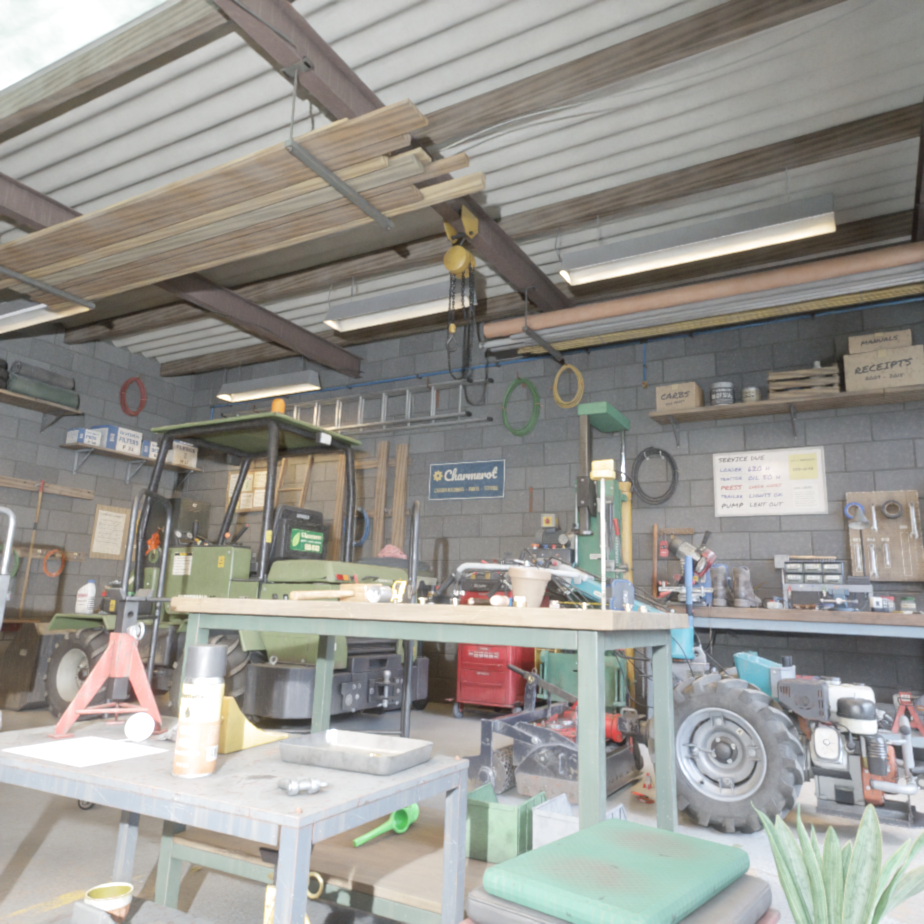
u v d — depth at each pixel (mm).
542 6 3231
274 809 987
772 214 3950
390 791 1129
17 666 5236
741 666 3026
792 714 3213
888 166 4258
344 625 1645
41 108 3768
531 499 6091
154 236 3894
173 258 4133
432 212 4922
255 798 1040
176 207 3599
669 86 3662
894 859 1373
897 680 4613
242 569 4661
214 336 7403
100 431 7256
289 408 7594
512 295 6020
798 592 4973
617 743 3703
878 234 4727
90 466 7342
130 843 1701
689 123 3943
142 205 3595
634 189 4424
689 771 2863
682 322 4955
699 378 5602
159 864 1773
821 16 3285
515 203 4796
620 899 823
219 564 4638
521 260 5096
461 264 4201
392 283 5959
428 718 5286
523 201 4769
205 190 3440
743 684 2850
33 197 4540
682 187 4271
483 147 4176
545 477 6073
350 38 3475
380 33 3428
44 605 6852
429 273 5774
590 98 3814
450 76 3661
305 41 3185
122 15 3350
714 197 4672
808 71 3537
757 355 5417
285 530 4768
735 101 3806
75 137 4285
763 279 4360
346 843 1732
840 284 4343
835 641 4811
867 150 4143
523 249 5362
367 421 7145
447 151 4263
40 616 6819
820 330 5238
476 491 6370
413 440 6824
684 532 5406
